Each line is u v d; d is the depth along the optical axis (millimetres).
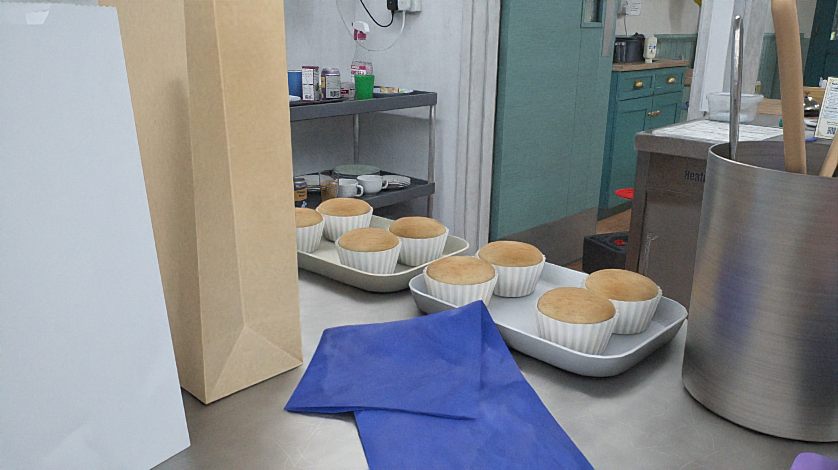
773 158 500
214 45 425
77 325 351
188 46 395
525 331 568
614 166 4064
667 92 4393
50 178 333
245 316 480
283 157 464
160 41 412
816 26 6975
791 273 404
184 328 458
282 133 459
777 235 403
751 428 440
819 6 6923
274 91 450
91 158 350
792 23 334
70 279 346
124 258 370
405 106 2524
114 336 369
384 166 3029
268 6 435
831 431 426
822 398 419
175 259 449
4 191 315
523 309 611
